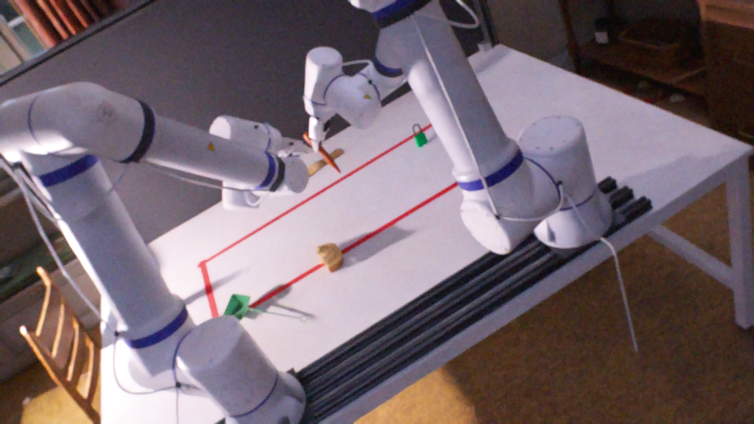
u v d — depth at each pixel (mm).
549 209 1394
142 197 2385
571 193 1439
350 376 1518
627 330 2193
